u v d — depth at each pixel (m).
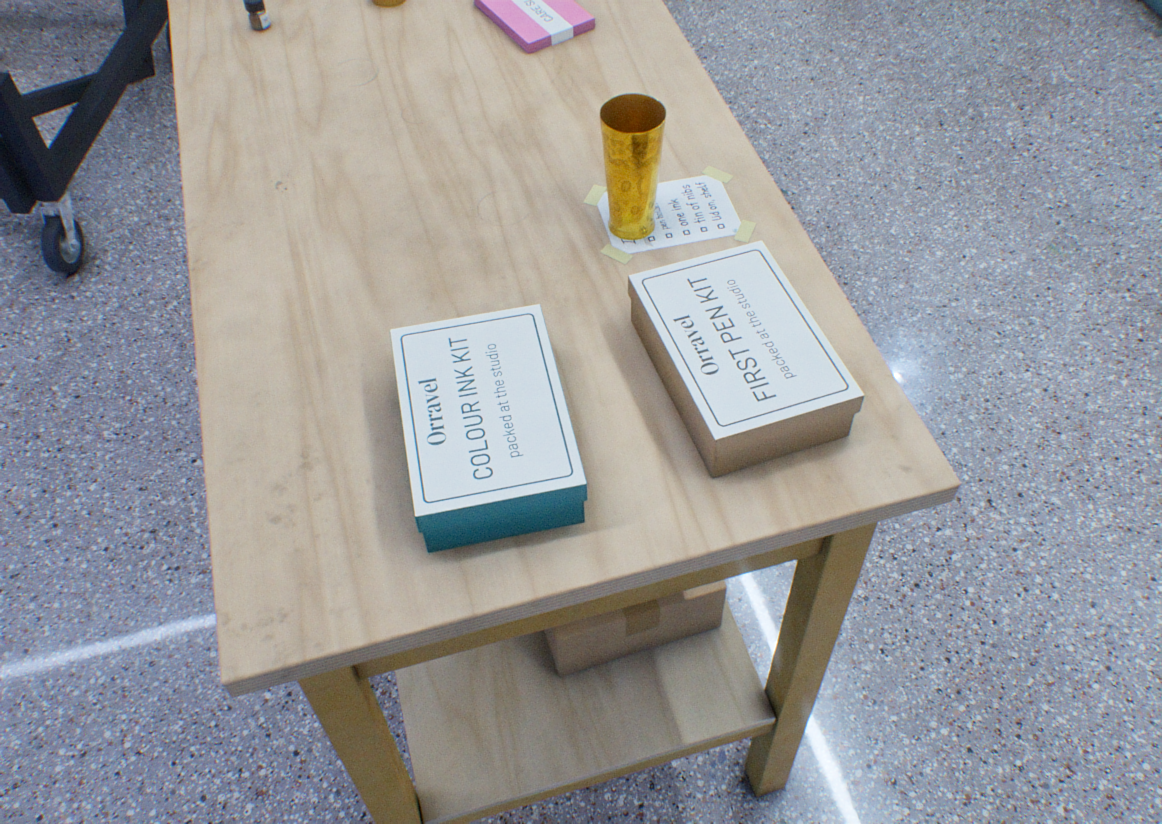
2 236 2.471
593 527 0.934
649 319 1.009
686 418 0.990
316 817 1.630
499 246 1.160
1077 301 2.283
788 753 1.520
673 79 1.348
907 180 2.540
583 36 1.412
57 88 2.357
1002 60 2.840
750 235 1.164
